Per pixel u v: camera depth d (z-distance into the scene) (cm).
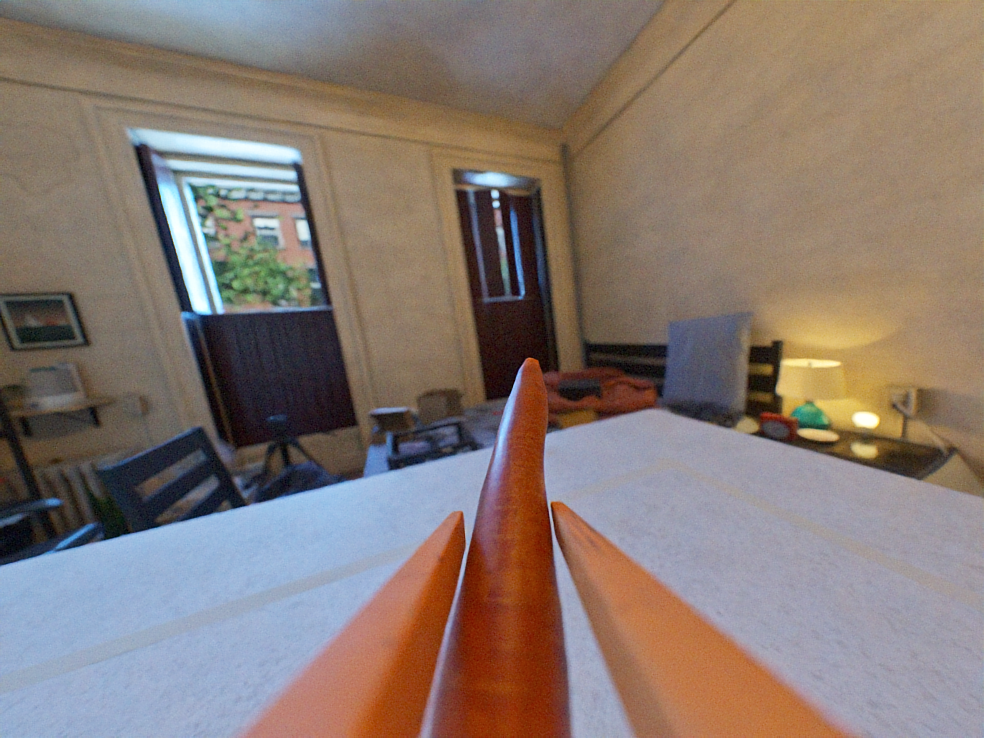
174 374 171.6
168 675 27.1
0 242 144.9
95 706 25.1
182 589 37.0
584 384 171.5
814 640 25.1
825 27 112.2
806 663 23.6
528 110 214.4
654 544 37.2
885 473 47.5
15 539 125.0
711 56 147.7
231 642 29.6
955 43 89.4
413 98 194.1
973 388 96.9
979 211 90.6
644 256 204.7
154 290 165.9
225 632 30.8
